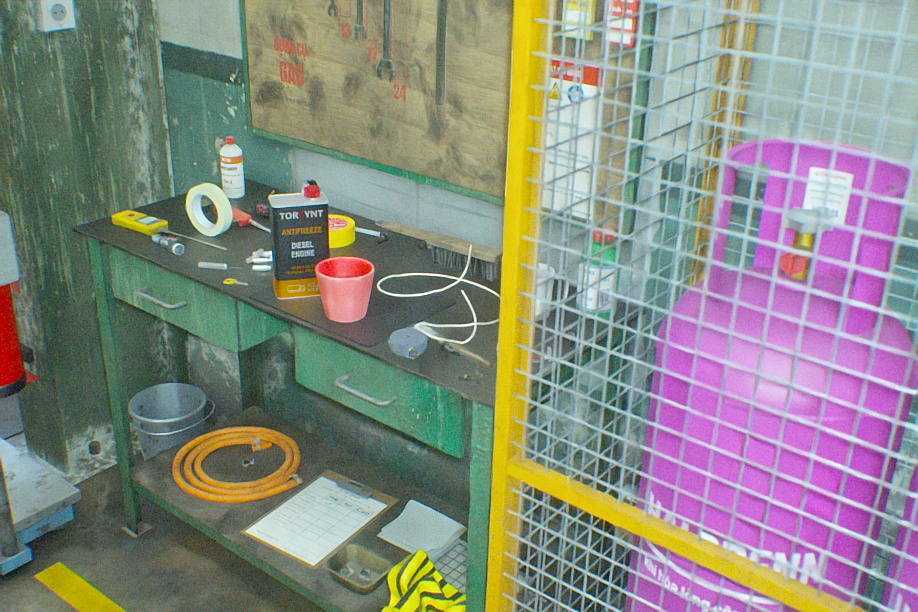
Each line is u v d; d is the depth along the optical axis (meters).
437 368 1.818
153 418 3.041
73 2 2.640
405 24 2.194
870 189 1.521
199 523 2.497
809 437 1.415
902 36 0.999
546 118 1.313
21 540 2.631
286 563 2.362
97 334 2.994
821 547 1.499
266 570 2.374
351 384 1.960
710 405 1.460
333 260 1.990
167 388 3.037
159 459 2.720
